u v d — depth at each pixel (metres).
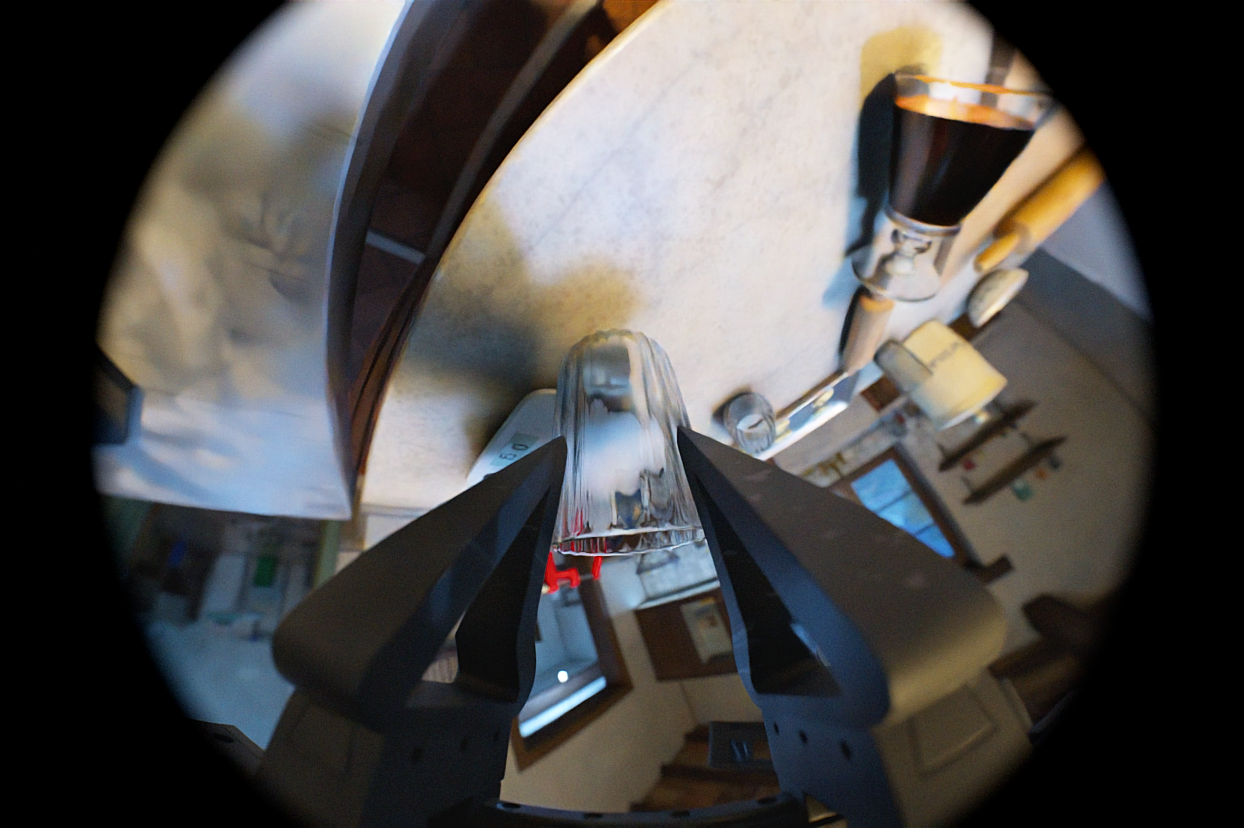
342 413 0.162
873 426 1.575
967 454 1.138
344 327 0.120
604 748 1.226
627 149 0.090
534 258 0.120
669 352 0.215
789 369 0.314
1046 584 0.652
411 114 0.388
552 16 0.311
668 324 0.188
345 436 0.185
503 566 0.057
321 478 0.166
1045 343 0.911
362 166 0.063
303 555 2.197
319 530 1.833
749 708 1.620
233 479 0.119
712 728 0.095
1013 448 1.019
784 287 0.190
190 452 0.083
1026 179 0.104
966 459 1.136
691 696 1.959
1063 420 0.784
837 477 1.868
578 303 0.151
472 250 0.105
